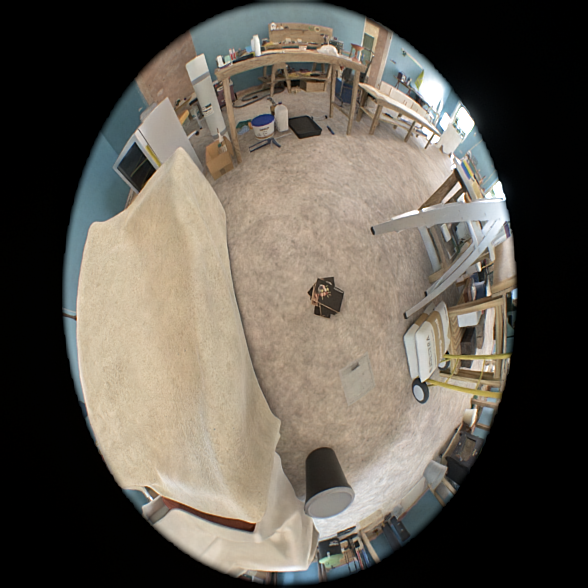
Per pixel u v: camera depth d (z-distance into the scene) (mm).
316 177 1036
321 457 633
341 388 795
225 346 491
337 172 1045
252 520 166
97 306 185
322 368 821
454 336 564
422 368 595
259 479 295
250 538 137
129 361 305
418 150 1218
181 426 319
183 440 292
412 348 705
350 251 927
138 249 420
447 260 614
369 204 989
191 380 397
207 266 552
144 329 409
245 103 1403
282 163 1073
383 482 592
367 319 854
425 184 1068
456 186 1165
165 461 226
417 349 643
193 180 523
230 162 987
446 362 595
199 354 388
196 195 565
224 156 926
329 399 787
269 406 791
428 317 660
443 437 551
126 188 1083
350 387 790
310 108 1282
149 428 263
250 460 342
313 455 680
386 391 768
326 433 746
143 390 317
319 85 1328
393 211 980
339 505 340
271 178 1045
